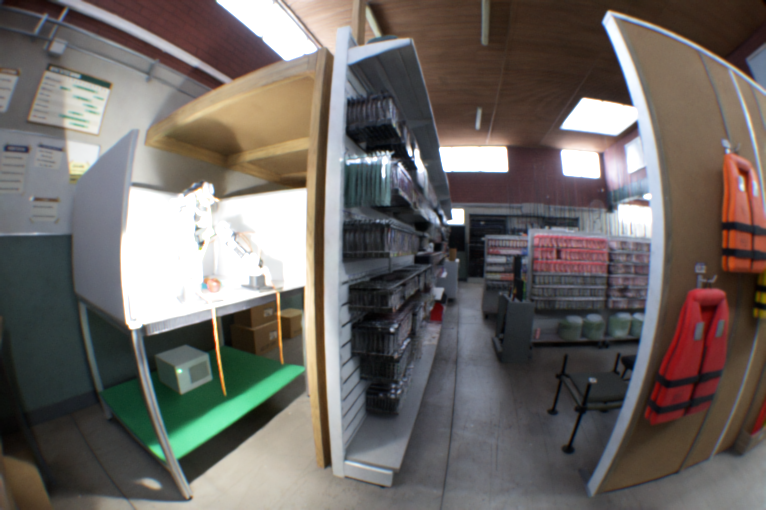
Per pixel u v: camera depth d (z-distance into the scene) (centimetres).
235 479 93.2
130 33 102.6
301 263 184.4
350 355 117.1
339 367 102.5
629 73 61.4
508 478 97.0
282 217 187.8
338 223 99.3
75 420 82.0
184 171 195.4
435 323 339.1
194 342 211.8
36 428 51.7
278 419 151.3
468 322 392.7
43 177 76.0
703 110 45.5
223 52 205.0
